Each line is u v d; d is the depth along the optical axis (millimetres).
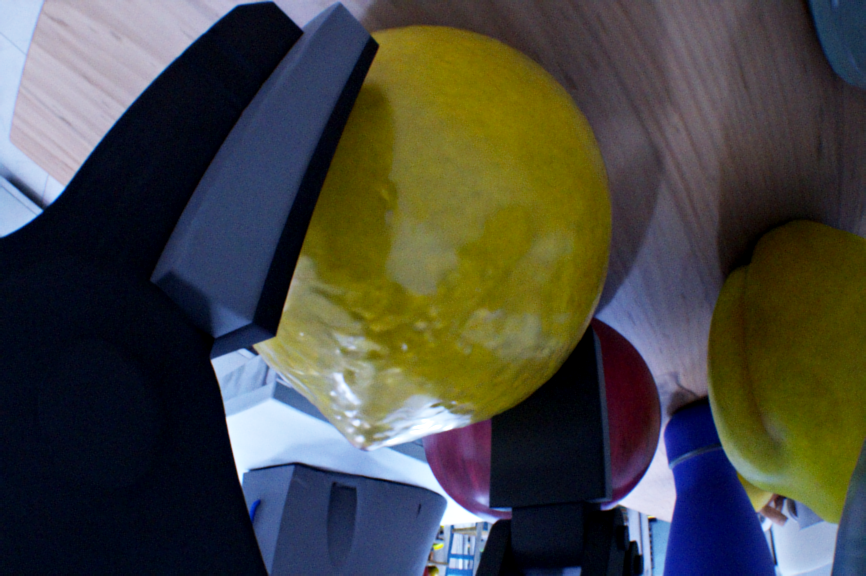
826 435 71
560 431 76
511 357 51
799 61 70
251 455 420
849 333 69
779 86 77
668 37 75
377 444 57
